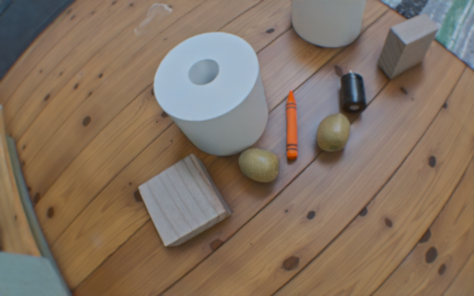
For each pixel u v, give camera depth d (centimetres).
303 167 37.0
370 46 41.6
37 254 29.6
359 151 36.3
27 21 55.9
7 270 20.1
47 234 40.0
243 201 36.8
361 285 30.5
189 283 34.2
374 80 39.4
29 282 22.4
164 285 34.5
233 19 48.1
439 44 39.7
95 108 46.7
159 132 42.4
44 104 50.6
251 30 46.3
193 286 33.9
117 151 42.7
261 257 34.0
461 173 32.2
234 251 34.8
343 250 32.5
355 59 41.2
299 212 35.1
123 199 39.7
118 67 49.1
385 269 30.5
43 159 45.5
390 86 38.7
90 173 42.3
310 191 35.8
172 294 33.9
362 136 36.9
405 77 38.7
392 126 36.6
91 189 41.3
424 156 34.3
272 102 40.9
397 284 29.4
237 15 48.2
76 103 48.3
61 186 42.6
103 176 41.6
